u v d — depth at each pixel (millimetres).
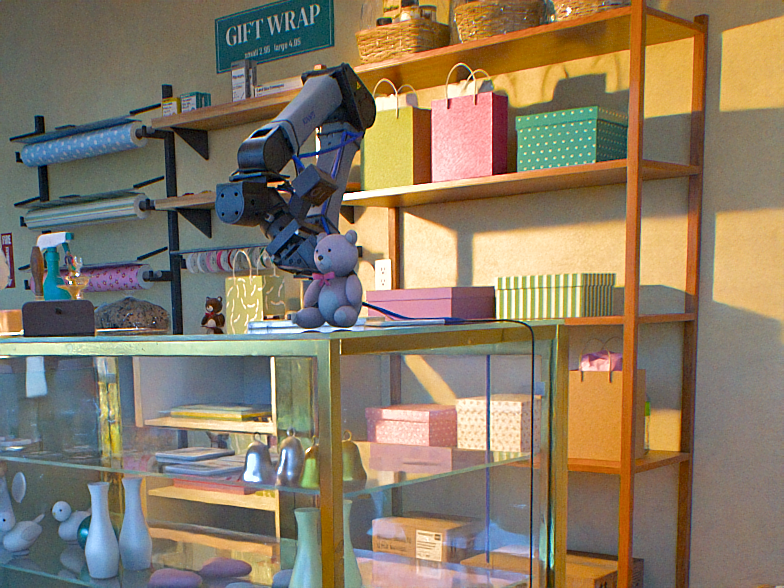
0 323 2619
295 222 1817
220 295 4695
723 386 3330
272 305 4159
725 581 3413
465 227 3847
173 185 4757
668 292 3401
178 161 4747
